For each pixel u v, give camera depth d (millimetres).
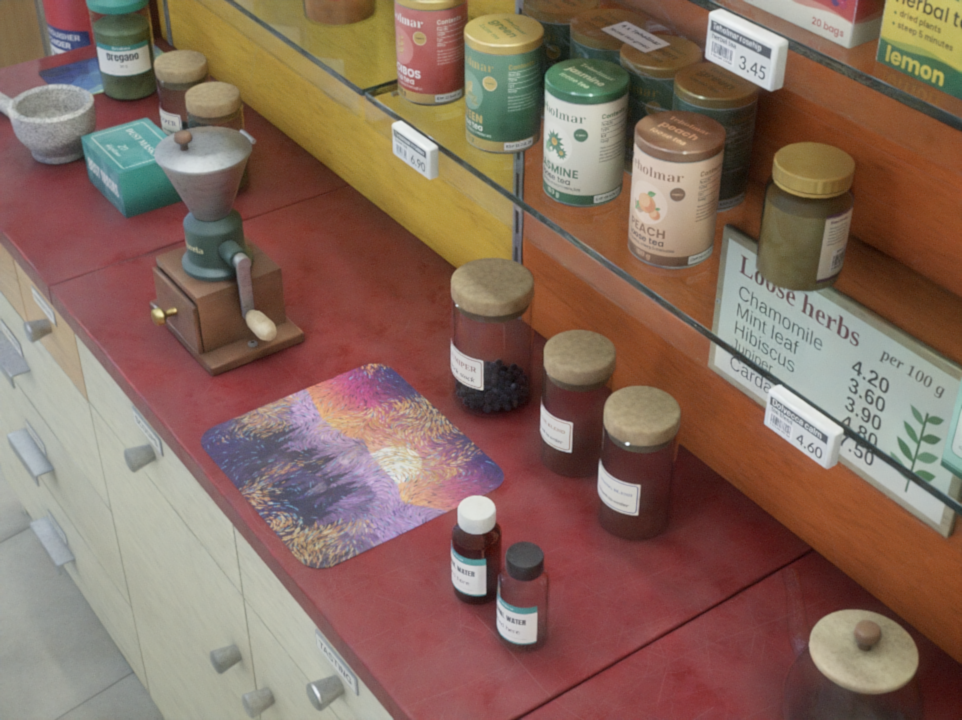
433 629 1354
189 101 1927
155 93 2266
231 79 2251
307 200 1997
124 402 1791
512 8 1545
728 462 1508
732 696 1288
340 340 1729
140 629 2190
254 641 1679
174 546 1836
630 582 1403
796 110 1243
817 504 1409
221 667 1732
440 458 1552
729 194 1254
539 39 1300
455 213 1807
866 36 930
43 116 2117
